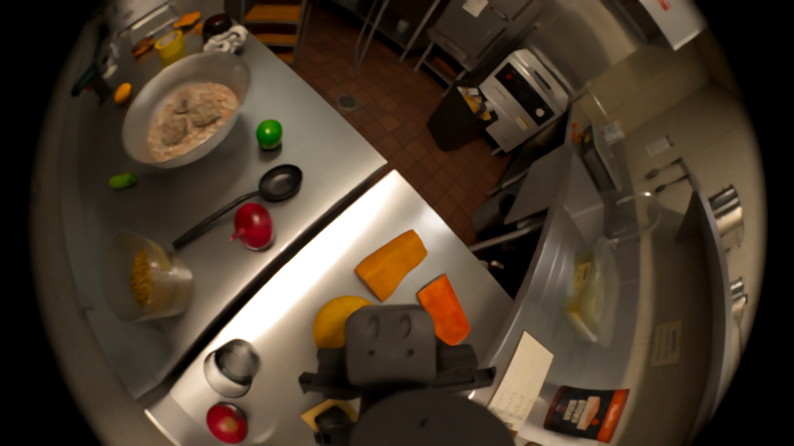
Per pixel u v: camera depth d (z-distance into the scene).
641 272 0.693
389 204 0.496
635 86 1.077
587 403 0.411
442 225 0.535
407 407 0.071
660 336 0.396
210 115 0.324
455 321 0.455
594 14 0.911
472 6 1.243
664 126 0.909
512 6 1.063
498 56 1.916
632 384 0.381
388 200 0.498
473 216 1.758
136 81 0.279
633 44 0.813
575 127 1.225
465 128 1.546
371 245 0.455
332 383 0.166
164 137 0.271
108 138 0.226
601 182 1.125
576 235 0.816
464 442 0.054
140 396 0.118
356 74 1.769
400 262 0.452
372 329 0.113
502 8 1.123
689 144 0.581
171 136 0.281
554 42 1.418
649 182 0.922
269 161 0.417
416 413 0.068
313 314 0.374
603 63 1.201
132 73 0.268
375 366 0.106
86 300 0.103
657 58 0.681
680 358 0.235
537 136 2.260
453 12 1.372
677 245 0.527
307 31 1.742
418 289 0.466
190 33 0.386
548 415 0.495
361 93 1.728
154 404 0.136
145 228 0.269
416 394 0.078
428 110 1.969
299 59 1.599
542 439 0.468
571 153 1.066
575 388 0.509
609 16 0.807
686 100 0.615
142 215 0.270
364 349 0.108
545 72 1.531
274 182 0.408
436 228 0.526
